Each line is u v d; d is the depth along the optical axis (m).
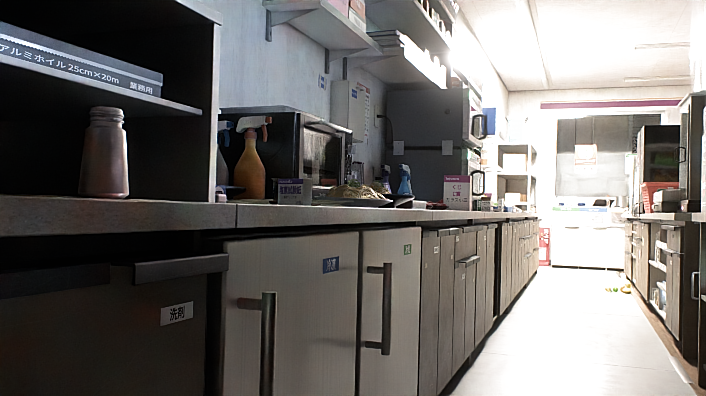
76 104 0.977
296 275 1.155
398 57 3.045
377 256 1.618
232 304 0.943
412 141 3.613
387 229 1.703
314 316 1.238
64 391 0.644
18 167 1.194
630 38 6.840
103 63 0.882
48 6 0.997
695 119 3.776
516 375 3.052
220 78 2.040
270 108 1.830
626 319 4.789
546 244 9.572
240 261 0.963
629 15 6.057
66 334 0.646
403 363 1.881
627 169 9.412
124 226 0.671
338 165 2.060
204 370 0.886
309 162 2.112
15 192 1.195
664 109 9.228
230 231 1.149
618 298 5.993
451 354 2.632
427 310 2.196
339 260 1.361
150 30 1.104
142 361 0.759
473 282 3.148
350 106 2.913
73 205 0.603
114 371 0.714
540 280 7.425
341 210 1.282
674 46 7.005
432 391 2.297
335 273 1.340
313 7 2.255
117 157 0.754
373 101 3.542
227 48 2.076
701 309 2.964
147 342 0.768
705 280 2.961
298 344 1.169
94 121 0.754
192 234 0.891
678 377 3.095
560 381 2.963
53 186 1.165
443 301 2.454
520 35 6.836
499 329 4.242
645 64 7.992
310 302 1.218
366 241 1.532
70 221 0.600
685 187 3.880
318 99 2.802
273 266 1.067
